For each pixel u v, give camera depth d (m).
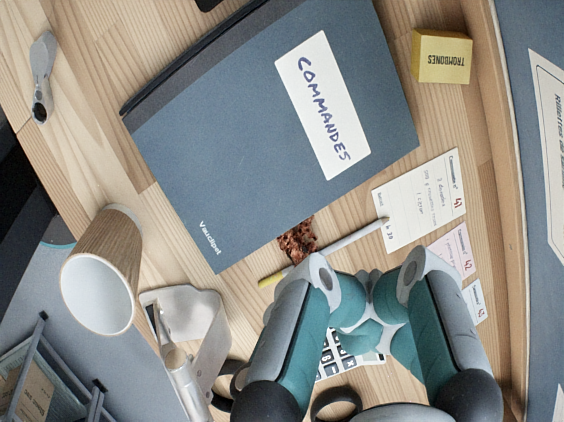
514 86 0.394
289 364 0.104
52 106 0.431
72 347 1.709
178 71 0.416
